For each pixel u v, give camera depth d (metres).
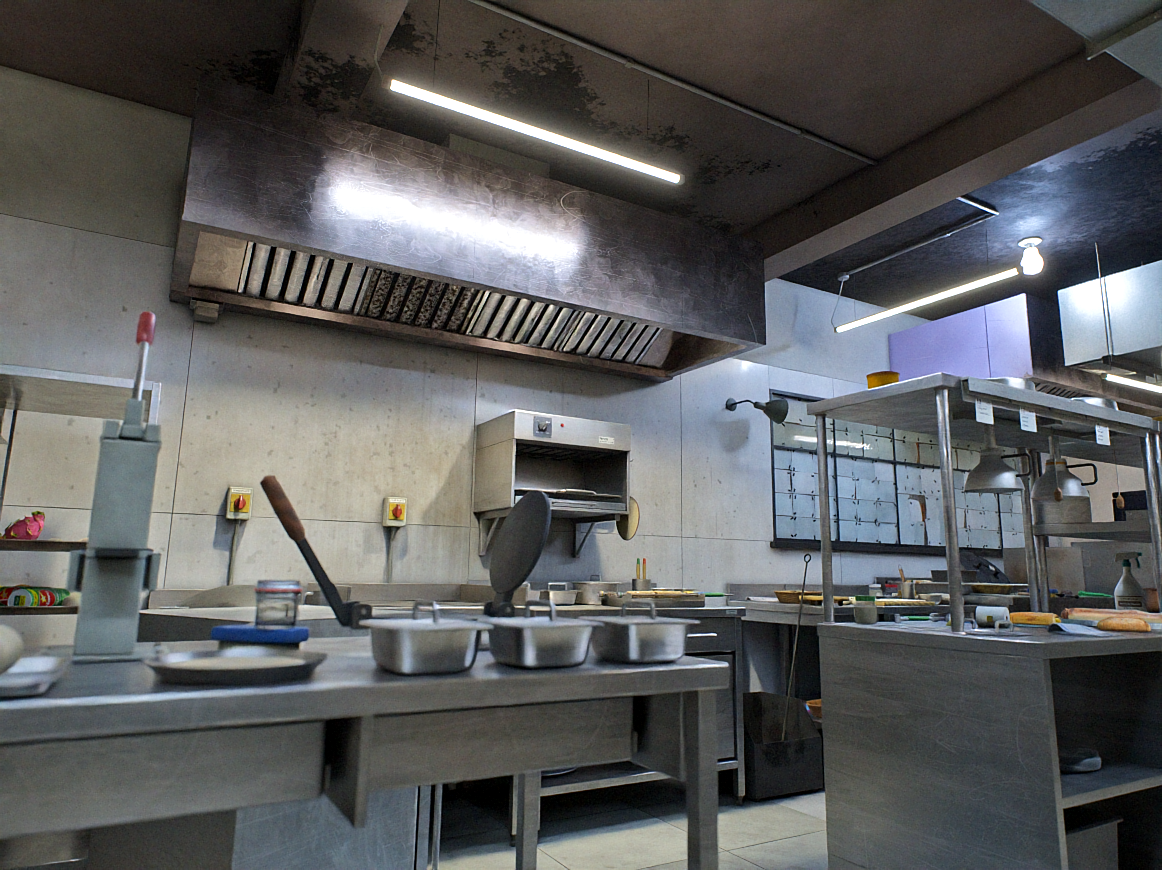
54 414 2.923
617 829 3.048
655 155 3.576
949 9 2.629
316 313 3.363
